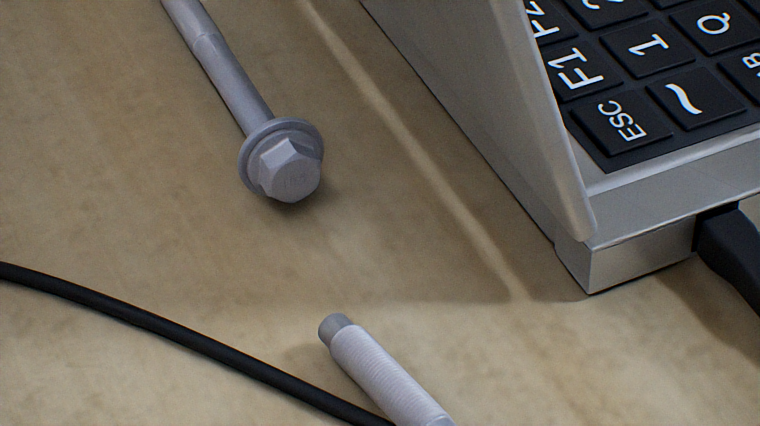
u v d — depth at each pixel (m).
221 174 0.366
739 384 0.317
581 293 0.336
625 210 0.332
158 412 0.315
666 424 0.310
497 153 0.354
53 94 0.388
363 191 0.361
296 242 0.349
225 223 0.354
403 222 0.353
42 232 0.353
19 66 0.397
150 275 0.343
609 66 0.364
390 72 0.392
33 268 0.345
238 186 0.363
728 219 0.332
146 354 0.326
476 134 0.362
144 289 0.340
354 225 0.353
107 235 0.352
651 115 0.351
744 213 0.339
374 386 0.305
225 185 0.363
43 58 0.399
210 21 0.392
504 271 0.341
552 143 0.299
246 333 0.330
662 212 0.331
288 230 0.352
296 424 0.312
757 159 0.342
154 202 0.359
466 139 0.373
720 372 0.320
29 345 0.329
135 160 0.370
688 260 0.343
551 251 0.346
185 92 0.388
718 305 0.333
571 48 0.369
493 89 0.312
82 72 0.394
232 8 0.412
